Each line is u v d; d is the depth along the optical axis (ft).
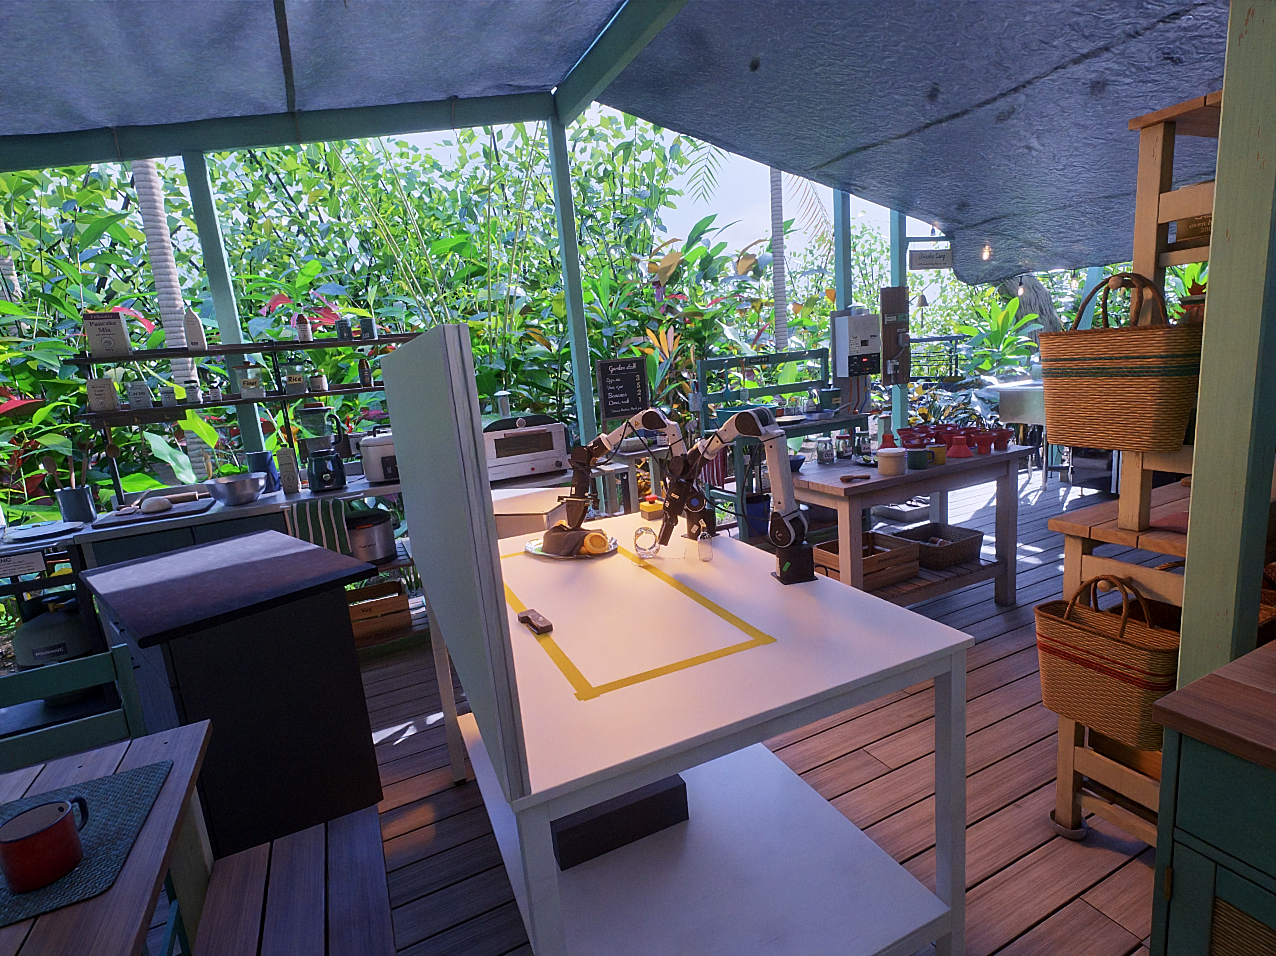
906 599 9.775
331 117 10.964
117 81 8.014
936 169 13.514
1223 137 3.742
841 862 4.902
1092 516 5.483
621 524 7.569
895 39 9.508
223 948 3.786
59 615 9.243
